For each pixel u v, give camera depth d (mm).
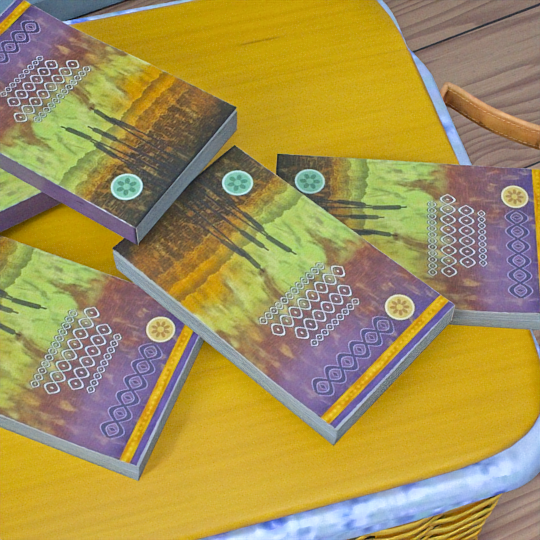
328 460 731
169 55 888
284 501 717
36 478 722
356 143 851
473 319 772
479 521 872
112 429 718
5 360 739
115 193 760
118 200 757
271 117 861
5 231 809
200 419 743
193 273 750
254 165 795
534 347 772
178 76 878
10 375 734
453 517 828
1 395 727
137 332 751
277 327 730
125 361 741
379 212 799
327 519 719
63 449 727
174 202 778
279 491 720
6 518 709
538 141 883
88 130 787
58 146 780
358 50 894
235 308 737
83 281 769
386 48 895
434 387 756
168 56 888
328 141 851
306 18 908
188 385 754
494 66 1184
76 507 713
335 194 806
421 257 782
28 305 759
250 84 876
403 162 821
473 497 743
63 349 744
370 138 853
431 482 734
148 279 751
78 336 749
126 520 710
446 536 866
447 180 814
